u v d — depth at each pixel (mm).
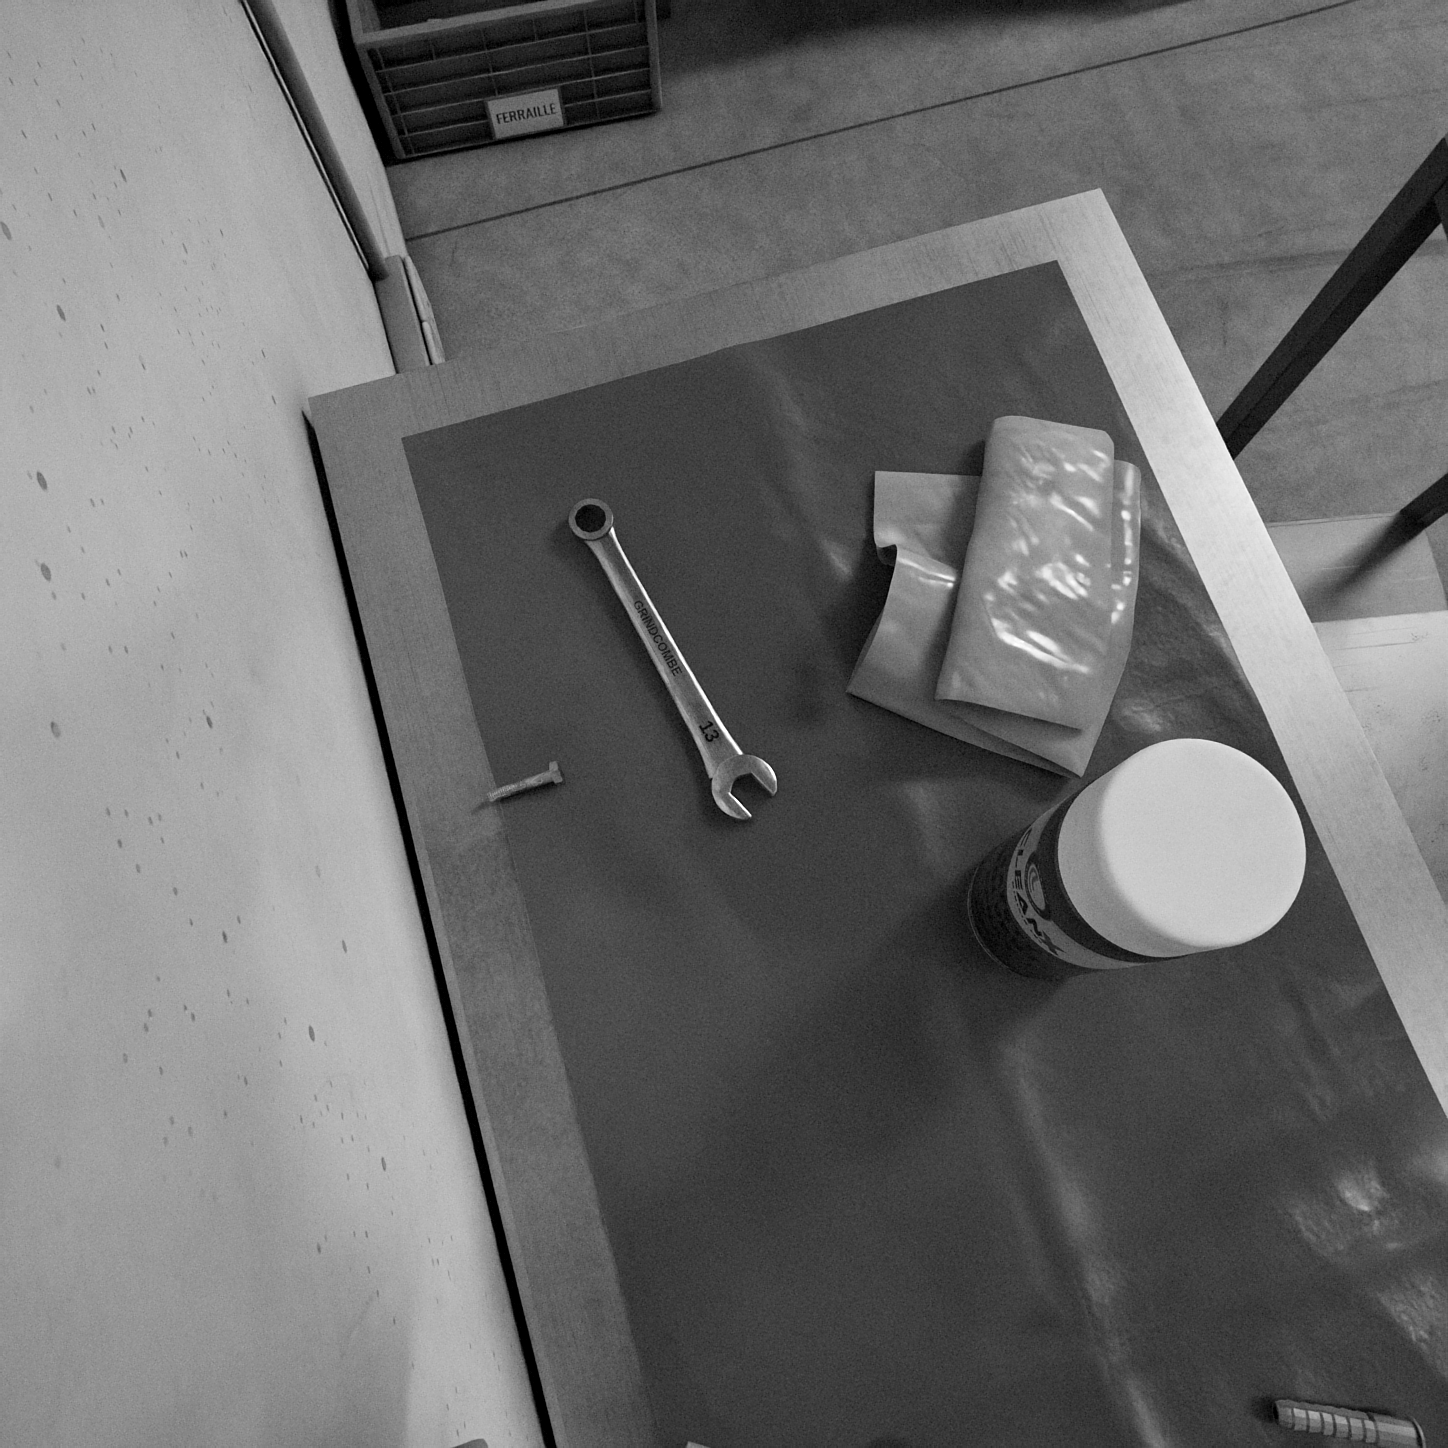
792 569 553
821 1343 458
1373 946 507
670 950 502
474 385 584
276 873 345
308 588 488
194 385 411
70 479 282
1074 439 556
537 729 531
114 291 355
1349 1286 465
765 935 505
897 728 529
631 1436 451
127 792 263
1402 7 1804
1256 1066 491
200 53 595
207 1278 233
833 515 562
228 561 389
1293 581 1365
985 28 1788
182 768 299
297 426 563
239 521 416
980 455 573
